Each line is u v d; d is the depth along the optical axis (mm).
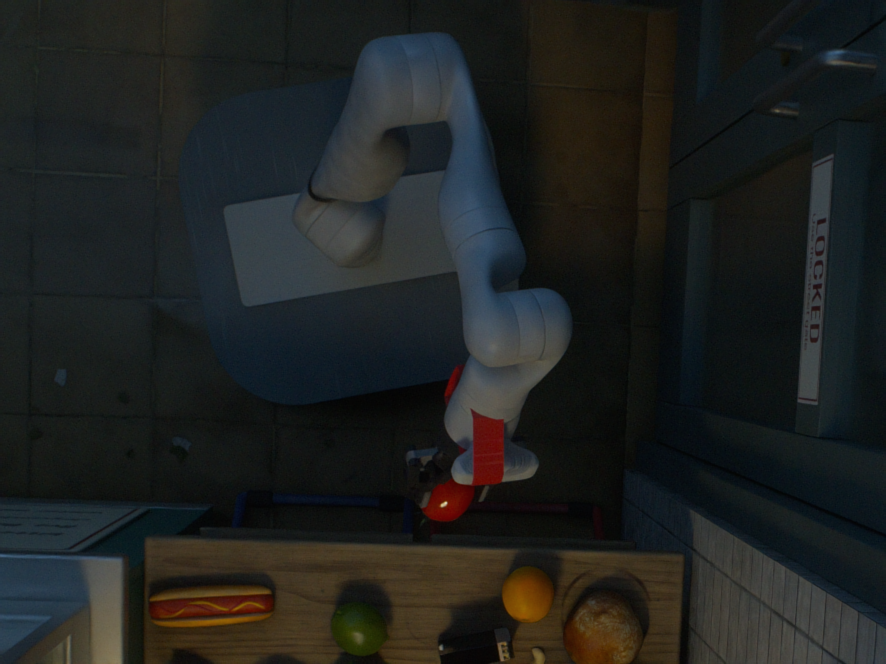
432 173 2198
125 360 2439
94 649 1652
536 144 2521
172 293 2439
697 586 1913
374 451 2540
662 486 2305
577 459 2610
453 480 1681
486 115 2498
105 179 2393
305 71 2431
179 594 1769
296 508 2528
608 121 2539
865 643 1199
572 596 1892
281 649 1830
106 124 2381
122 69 2374
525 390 1493
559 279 2561
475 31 2475
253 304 2174
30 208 2376
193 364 2462
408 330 2233
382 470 2547
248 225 2157
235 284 2175
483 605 1872
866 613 1217
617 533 2642
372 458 2541
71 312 2412
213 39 2395
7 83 2342
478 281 1415
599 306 2581
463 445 1556
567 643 1868
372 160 1629
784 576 1468
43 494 2443
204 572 1799
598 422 2608
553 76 2511
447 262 2221
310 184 1794
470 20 2471
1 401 2409
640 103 2545
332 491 2536
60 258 2396
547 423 2591
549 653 1897
